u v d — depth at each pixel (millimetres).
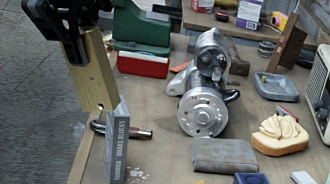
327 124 972
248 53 1404
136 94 1002
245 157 838
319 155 954
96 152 784
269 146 889
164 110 968
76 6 534
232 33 1466
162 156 819
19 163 2159
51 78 2954
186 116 879
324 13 1540
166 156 822
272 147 889
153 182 749
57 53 3300
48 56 3221
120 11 1171
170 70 1138
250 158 839
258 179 777
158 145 847
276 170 866
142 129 855
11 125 2407
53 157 2256
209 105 871
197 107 868
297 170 883
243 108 1064
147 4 4859
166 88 1021
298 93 1159
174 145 860
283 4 2062
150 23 1198
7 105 2563
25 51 3208
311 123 1078
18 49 3210
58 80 2952
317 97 1068
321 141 1011
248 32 1486
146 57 1063
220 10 1639
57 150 2312
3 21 3578
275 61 1280
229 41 1371
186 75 978
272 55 1285
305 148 966
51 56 3234
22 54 3156
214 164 800
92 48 573
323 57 1072
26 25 3614
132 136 840
